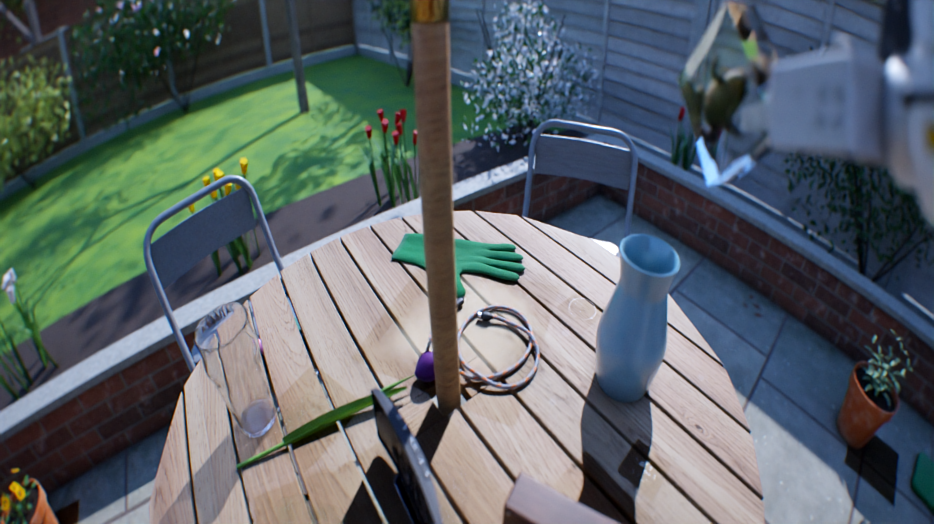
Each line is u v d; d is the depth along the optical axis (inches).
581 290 30.52
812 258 65.97
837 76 5.42
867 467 44.97
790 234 70.79
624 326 20.56
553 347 26.14
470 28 182.47
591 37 130.56
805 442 50.55
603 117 137.64
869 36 60.74
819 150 6.21
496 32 168.94
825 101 5.84
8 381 41.33
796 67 6.54
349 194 91.19
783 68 6.95
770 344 67.01
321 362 24.73
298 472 49.30
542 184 92.84
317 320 27.63
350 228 68.68
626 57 122.08
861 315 59.12
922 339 47.77
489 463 20.02
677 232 93.72
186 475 17.75
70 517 35.94
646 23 111.70
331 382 23.57
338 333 26.74
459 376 22.60
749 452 19.56
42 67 143.47
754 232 76.45
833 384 58.36
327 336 26.49
